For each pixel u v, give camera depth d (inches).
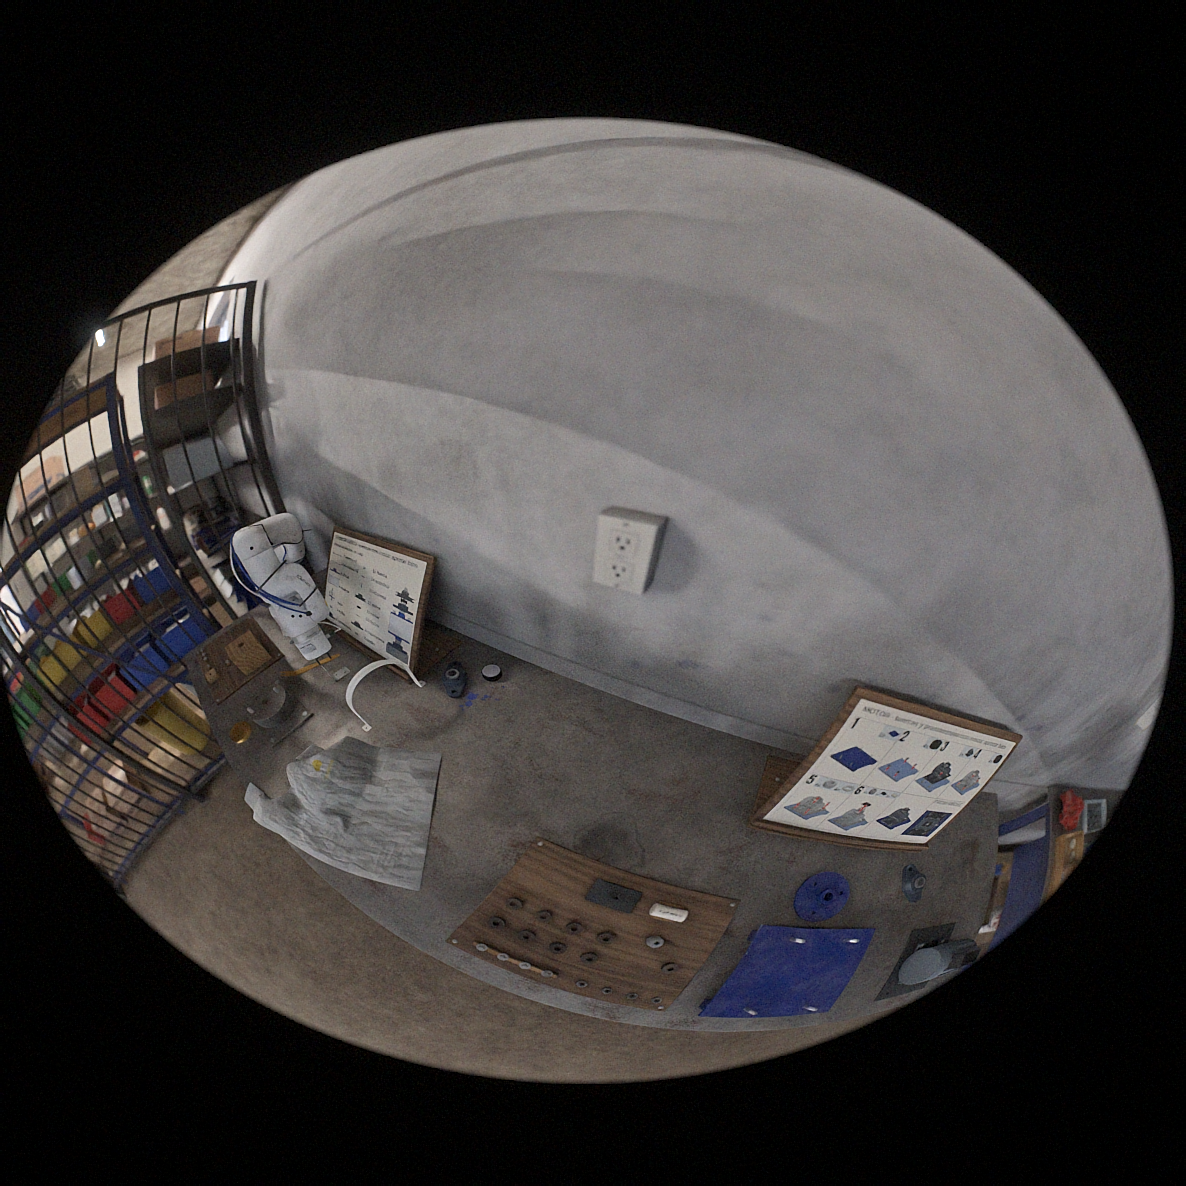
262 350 18.46
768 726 21.29
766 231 3.76
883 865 11.23
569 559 19.75
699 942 9.22
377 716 23.35
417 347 13.64
